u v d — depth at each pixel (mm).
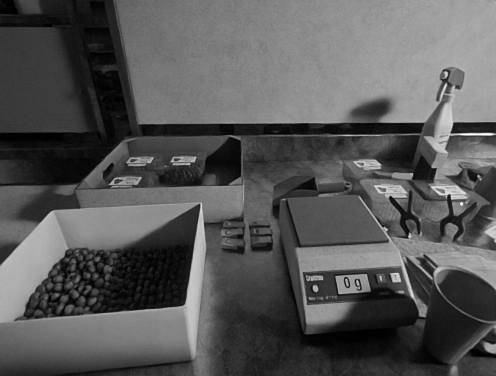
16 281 401
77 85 904
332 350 388
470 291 369
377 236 459
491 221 645
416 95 890
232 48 802
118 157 768
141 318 324
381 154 922
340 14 775
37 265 444
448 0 771
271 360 376
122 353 350
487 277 473
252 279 493
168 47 793
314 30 790
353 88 871
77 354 341
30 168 1102
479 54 841
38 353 333
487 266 505
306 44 806
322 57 824
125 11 748
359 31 797
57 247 496
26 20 1029
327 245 446
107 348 342
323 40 803
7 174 1110
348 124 1234
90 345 336
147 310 320
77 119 955
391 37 808
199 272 446
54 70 881
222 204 605
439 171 861
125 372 361
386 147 911
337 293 402
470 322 316
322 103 888
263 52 810
